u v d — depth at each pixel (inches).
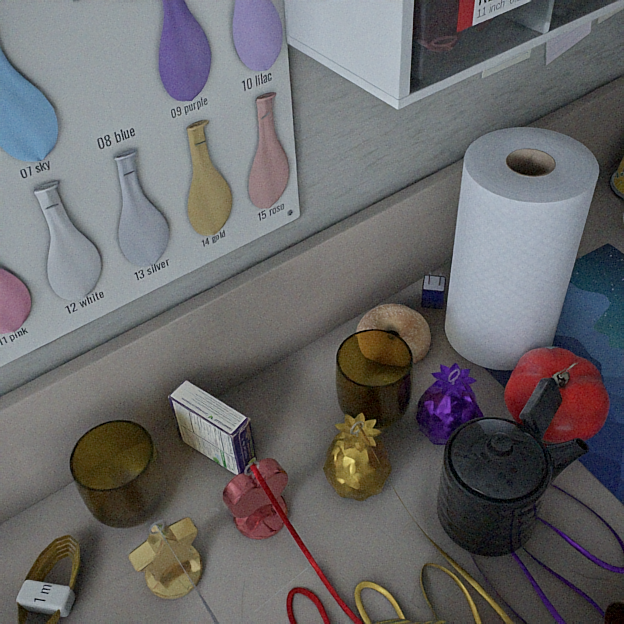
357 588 25.91
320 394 32.09
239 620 25.45
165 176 24.61
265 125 25.72
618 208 39.76
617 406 30.71
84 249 24.08
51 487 29.06
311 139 28.13
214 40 22.84
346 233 31.18
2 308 23.50
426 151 32.72
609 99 37.88
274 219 28.88
